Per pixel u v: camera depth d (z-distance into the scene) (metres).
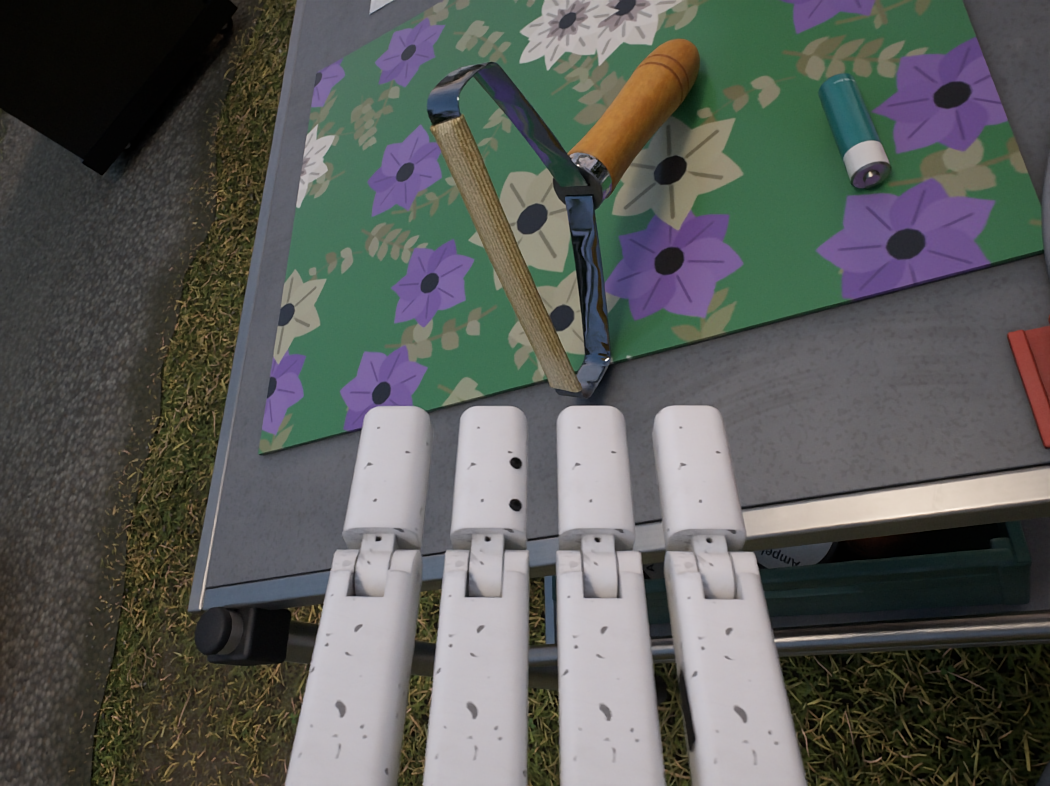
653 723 0.112
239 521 0.414
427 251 0.412
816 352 0.280
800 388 0.278
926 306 0.265
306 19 0.599
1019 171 0.263
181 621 1.314
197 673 1.245
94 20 1.891
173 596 1.350
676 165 0.344
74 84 1.945
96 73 1.957
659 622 0.662
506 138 0.413
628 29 0.395
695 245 0.322
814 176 0.304
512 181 0.398
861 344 0.272
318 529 0.380
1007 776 0.668
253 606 0.390
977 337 0.253
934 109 0.288
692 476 0.141
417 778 0.965
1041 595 0.541
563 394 0.313
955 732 0.698
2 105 1.889
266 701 1.145
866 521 0.249
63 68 1.913
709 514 0.136
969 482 0.238
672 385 0.306
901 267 0.272
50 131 1.975
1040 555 0.550
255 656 0.386
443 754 0.109
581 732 0.111
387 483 0.142
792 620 0.619
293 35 0.600
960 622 0.388
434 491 0.350
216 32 2.047
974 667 0.708
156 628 1.342
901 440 0.253
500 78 0.248
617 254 0.342
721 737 0.110
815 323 0.284
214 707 1.196
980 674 0.703
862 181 0.285
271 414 0.430
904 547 0.569
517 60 0.434
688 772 0.800
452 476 0.348
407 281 0.412
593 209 0.297
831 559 0.595
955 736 0.697
